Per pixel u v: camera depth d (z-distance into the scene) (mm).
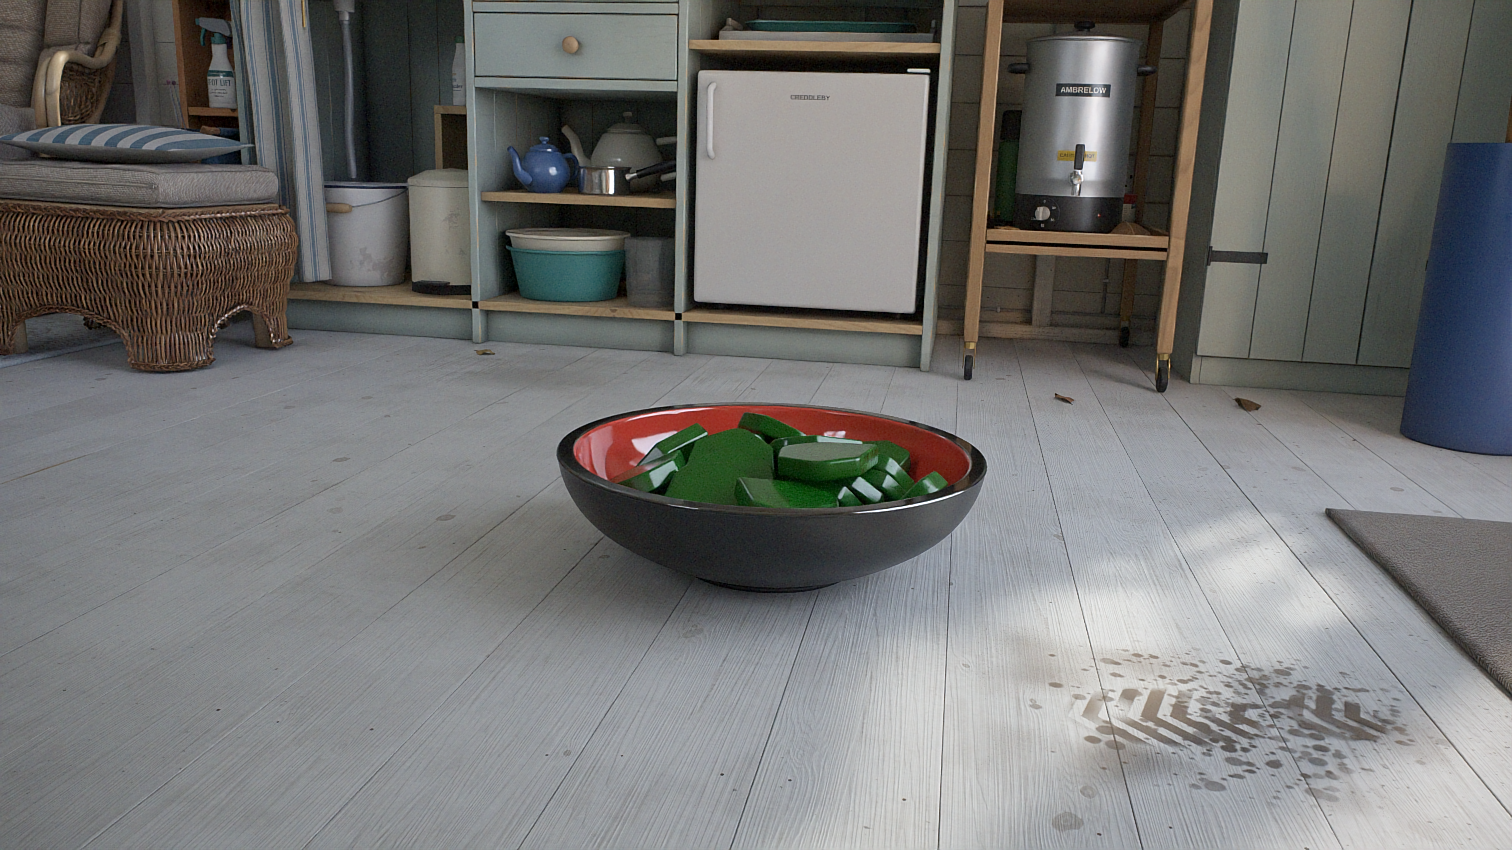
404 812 745
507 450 1636
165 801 749
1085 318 2822
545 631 1030
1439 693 963
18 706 866
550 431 1753
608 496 1039
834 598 1127
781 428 1285
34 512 1308
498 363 2286
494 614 1064
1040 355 2582
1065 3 2400
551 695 911
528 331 2522
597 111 2874
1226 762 839
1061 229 2314
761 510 986
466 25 2355
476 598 1100
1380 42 2089
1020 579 1195
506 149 2570
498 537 1273
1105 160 2283
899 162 2268
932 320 2317
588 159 2764
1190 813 772
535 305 2463
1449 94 2088
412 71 2938
